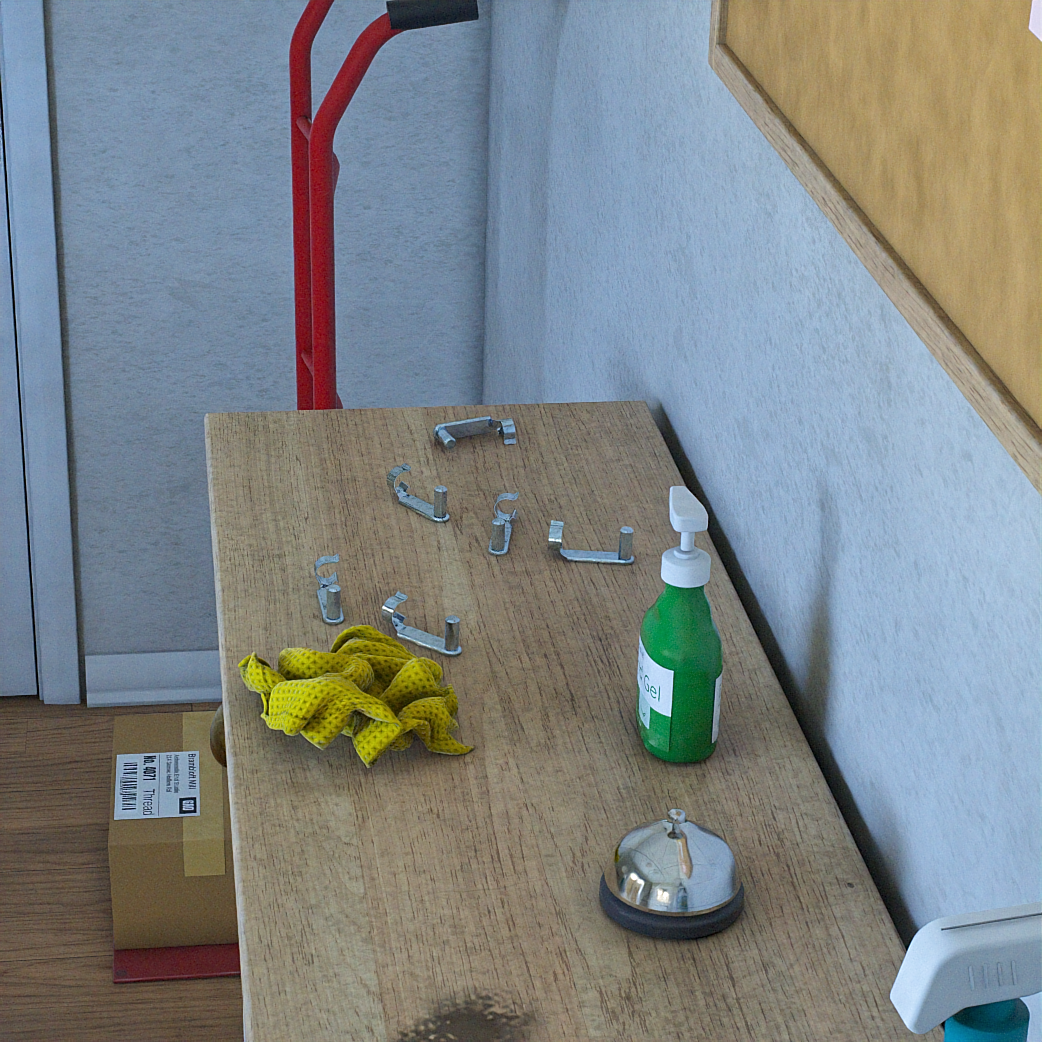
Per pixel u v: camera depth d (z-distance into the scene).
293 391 3.405
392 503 1.990
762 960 1.445
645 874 1.456
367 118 3.257
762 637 1.851
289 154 3.264
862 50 1.481
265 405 3.408
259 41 3.196
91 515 3.442
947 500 1.399
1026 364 1.218
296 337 3.042
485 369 3.402
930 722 1.445
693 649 1.606
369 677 1.669
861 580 1.579
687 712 1.619
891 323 1.494
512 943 1.454
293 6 3.183
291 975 1.420
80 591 3.488
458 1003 1.401
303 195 2.959
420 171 3.297
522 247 3.012
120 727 3.180
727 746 1.662
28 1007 2.909
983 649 1.345
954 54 1.310
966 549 1.368
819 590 1.683
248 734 1.660
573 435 2.120
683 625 1.610
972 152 1.287
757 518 1.854
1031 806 1.278
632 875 1.460
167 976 2.960
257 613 1.815
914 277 1.390
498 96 3.176
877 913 1.491
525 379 3.026
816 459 1.679
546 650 1.776
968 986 1.006
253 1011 1.389
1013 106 1.223
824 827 1.575
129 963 2.981
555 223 2.753
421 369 3.416
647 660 1.627
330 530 1.942
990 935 1.004
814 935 1.469
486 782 1.613
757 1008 1.404
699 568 1.604
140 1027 2.881
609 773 1.627
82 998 2.928
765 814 1.587
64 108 3.198
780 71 1.677
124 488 3.431
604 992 1.414
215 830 2.967
